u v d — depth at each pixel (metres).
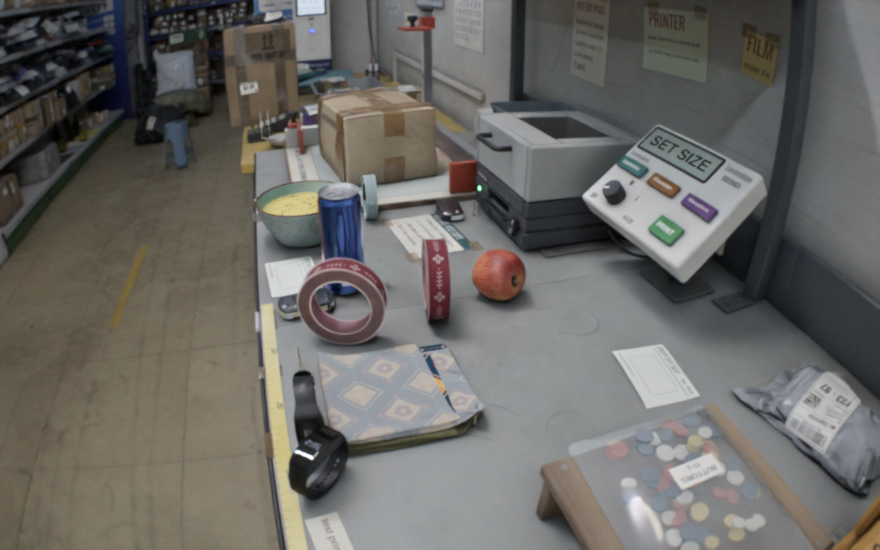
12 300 2.271
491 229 0.934
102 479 1.382
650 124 0.998
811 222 0.641
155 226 3.038
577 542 0.401
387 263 0.831
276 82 2.046
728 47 0.738
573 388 0.578
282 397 0.567
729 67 0.749
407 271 0.809
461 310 0.719
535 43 1.393
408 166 1.090
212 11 6.589
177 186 3.639
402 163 1.080
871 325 0.508
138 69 5.785
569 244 0.876
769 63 0.657
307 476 0.417
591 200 0.761
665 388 0.565
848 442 0.398
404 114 1.040
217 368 1.911
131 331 2.093
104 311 2.220
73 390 1.731
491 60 1.697
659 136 0.739
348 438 0.493
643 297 0.738
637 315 0.699
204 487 1.416
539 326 0.684
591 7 1.098
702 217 0.597
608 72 1.101
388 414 0.536
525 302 0.733
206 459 1.516
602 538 0.336
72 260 2.665
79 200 3.513
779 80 0.648
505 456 0.496
